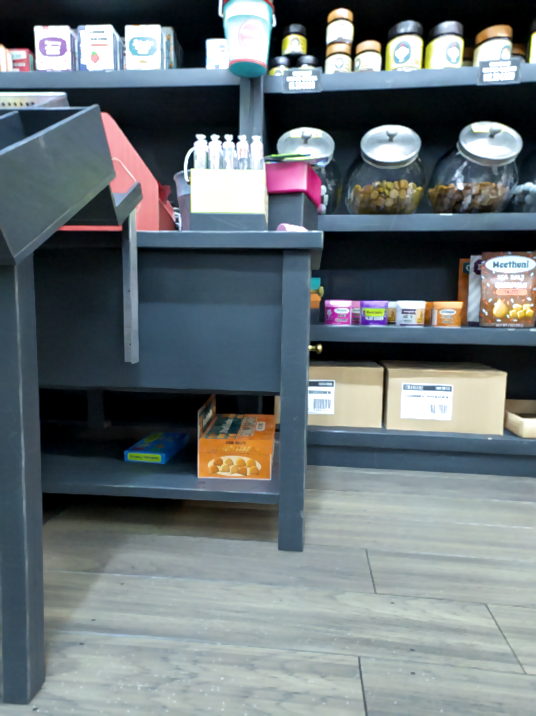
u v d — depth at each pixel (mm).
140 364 816
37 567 506
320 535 866
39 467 502
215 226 783
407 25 1125
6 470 477
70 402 1522
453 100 1219
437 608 667
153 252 793
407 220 1143
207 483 848
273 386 797
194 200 781
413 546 834
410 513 966
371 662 564
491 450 1183
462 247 1432
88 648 582
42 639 522
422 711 501
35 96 724
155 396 1579
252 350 794
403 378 1231
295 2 1216
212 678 537
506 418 1270
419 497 1048
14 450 474
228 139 780
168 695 514
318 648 585
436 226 1138
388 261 1457
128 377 821
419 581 729
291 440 786
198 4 1231
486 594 702
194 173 776
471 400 1216
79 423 1285
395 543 843
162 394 1576
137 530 875
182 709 498
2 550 487
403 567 767
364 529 893
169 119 1414
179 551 803
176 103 1302
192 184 778
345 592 697
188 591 694
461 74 1098
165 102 1298
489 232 1270
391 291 1466
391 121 1354
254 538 850
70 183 522
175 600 673
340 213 1456
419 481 1144
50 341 828
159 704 503
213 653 574
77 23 1329
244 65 1070
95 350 822
